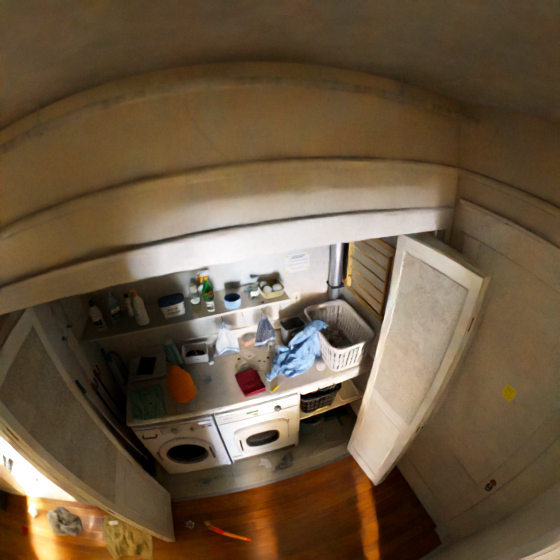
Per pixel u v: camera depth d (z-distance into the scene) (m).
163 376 1.953
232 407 1.778
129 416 1.629
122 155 0.679
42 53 0.193
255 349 2.246
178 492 1.880
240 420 1.852
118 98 0.507
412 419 1.392
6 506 0.997
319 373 2.002
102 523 1.409
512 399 0.943
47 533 1.035
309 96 0.768
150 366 1.989
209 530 1.586
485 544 0.602
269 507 1.812
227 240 0.909
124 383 2.103
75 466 0.807
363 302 2.075
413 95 0.851
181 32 0.349
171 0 0.212
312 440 2.400
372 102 0.831
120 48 0.336
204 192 0.828
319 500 1.849
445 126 0.960
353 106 0.823
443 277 1.070
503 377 1.015
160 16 0.255
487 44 0.244
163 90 0.543
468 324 0.969
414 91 0.842
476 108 0.843
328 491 1.919
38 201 0.622
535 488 0.633
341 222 1.013
